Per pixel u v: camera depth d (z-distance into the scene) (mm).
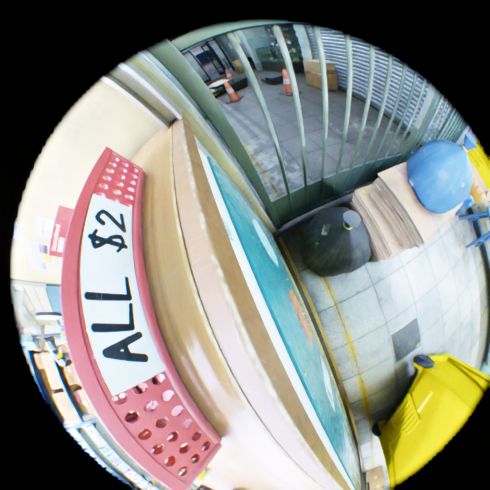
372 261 811
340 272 686
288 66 99
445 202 229
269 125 283
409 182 369
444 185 189
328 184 683
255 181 487
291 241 988
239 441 63
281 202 717
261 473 52
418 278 691
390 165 585
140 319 71
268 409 61
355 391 748
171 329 83
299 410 74
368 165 570
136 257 87
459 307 480
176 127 121
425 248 676
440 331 554
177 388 69
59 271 200
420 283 682
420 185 305
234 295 78
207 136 231
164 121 118
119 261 70
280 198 679
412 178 335
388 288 771
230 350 70
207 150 248
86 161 89
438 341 547
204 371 74
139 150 160
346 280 866
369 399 694
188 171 92
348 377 786
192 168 96
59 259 177
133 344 58
